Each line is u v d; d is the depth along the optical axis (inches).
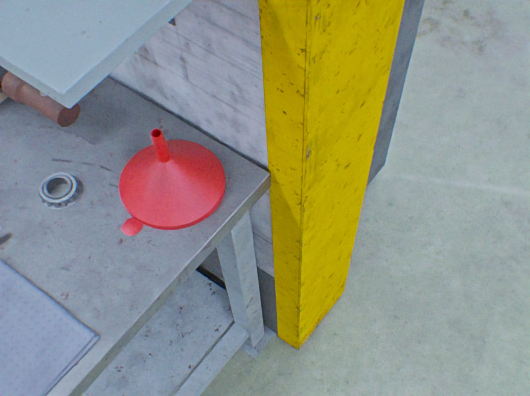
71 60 21.89
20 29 22.63
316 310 64.56
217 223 37.33
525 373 67.50
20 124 41.10
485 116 83.18
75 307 35.13
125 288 35.58
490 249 74.31
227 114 37.41
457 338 69.47
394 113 67.21
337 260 58.87
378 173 79.57
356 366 68.35
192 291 65.98
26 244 37.04
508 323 70.10
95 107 41.58
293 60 28.92
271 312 64.89
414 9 53.23
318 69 29.60
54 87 21.35
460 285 72.33
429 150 80.96
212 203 37.28
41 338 34.09
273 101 32.72
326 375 67.99
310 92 30.39
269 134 35.69
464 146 81.09
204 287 66.15
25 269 36.29
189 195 36.52
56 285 35.78
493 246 74.48
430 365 68.18
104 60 22.00
